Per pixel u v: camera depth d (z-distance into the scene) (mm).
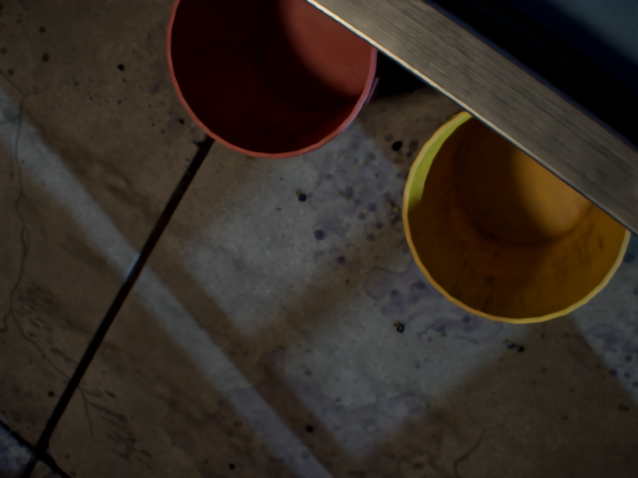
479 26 343
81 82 1461
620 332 1287
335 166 1359
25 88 1502
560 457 1379
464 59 327
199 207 1457
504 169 1268
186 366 1561
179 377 1573
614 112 358
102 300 1579
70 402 1679
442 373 1403
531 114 325
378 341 1423
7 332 1680
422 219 1120
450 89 332
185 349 1550
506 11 360
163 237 1497
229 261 1469
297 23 1304
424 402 1429
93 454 1700
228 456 1591
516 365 1358
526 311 1070
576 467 1374
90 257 1560
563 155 325
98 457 1698
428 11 326
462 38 325
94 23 1421
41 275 1609
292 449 1540
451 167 1260
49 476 1761
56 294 1611
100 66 1441
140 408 1624
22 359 1688
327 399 1486
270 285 1457
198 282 1500
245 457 1579
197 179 1443
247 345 1506
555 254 1208
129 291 1557
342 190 1367
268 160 1392
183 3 1088
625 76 338
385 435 1471
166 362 1572
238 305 1488
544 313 1050
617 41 335
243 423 1557
